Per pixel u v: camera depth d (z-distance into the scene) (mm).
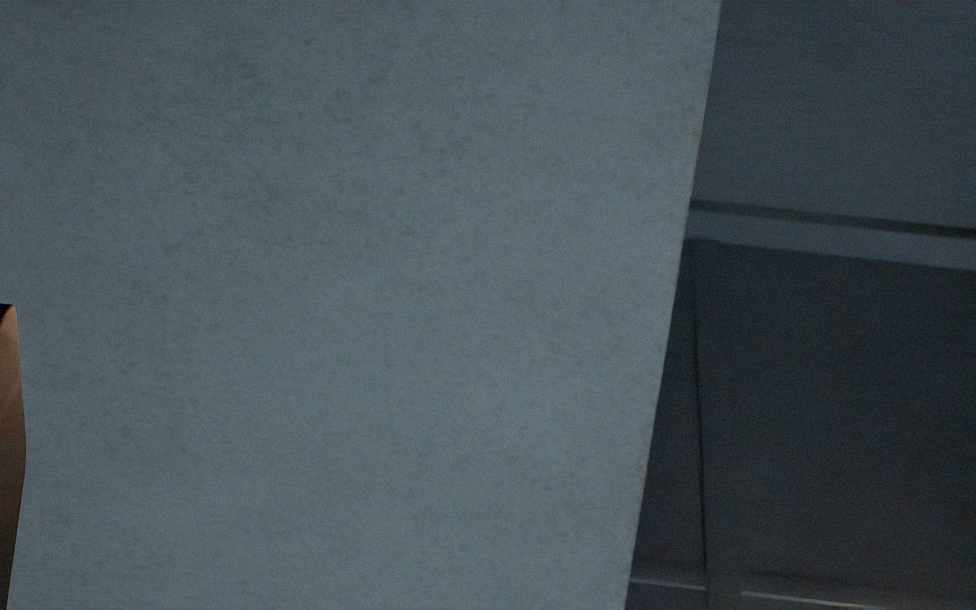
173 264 736
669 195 697
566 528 790
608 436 761
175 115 699
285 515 802
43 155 715
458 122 689
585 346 738
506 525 792
